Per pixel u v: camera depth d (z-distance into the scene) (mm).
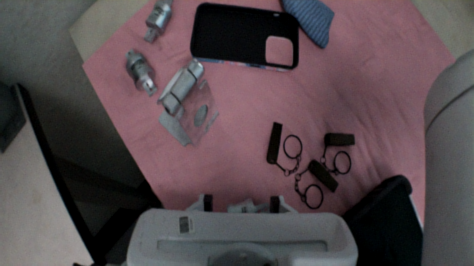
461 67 90
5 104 268
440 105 103
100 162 690
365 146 314
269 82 327
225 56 329
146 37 315
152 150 299
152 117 308
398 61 350
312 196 296
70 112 470
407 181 267
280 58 336
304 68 335
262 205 274
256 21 345
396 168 310
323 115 321
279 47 340
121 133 301
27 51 306
